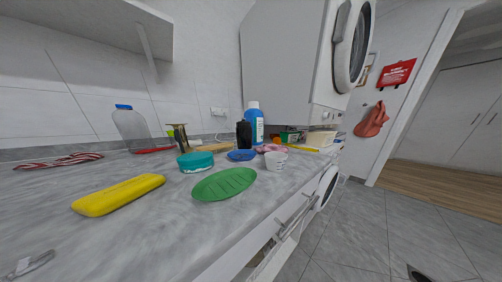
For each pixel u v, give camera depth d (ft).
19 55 0.944
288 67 1.421
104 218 0.418
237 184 0.626
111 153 1.302
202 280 0.428
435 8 2.434
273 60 1.573
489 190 3.779
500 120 4.402
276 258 1.696
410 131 6.146
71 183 0.661
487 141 4.678
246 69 2.089
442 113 5.302
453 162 5.382
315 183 1.248
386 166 5.837
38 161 1.043
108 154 1.262
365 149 3.925
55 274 0.264
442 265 1.821
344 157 4.495
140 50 1.305
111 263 0.284
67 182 0.672
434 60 2.562
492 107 4.456
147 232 0.364
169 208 0.465
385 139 3.490
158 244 0.328
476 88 4.600
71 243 0.332
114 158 1.119
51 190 0.593
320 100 1.408
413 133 6.085
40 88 1.038
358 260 1.892
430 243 2.149
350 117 4.038
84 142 1.281
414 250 2.034
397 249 2.051
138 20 0.922
